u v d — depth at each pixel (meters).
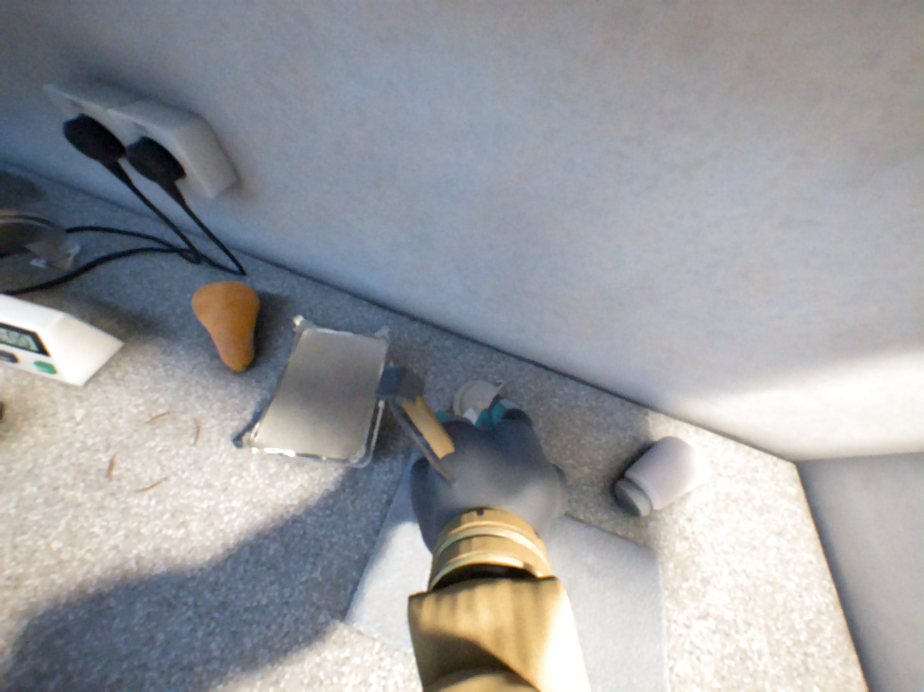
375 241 0.331
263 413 0.257
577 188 0.208
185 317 0.379
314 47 0.193
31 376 0.316
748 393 0.323
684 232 0.207
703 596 0.298
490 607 0.097
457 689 0.075
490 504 0.145
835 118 0.140
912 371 0.234
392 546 0.274
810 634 0.294
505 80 0.172
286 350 0.375
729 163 0.168
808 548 0.339
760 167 0.165
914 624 0.272
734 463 0.383
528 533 0.132
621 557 0.299
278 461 0.307
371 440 0.295
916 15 0.112
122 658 0.222
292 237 0.382
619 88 0.158
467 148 0.212
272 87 0.225
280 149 0.271
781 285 0.214
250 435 0.243
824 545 0.346
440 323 0.432
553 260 0.267
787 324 0.238
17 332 0.278
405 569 0.267
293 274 0.443
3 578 0.235
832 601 0.313
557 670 0.082
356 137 0.235
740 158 0.164
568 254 0.256
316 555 0.271
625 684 0.248
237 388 0.341
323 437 0.257
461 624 0.095
